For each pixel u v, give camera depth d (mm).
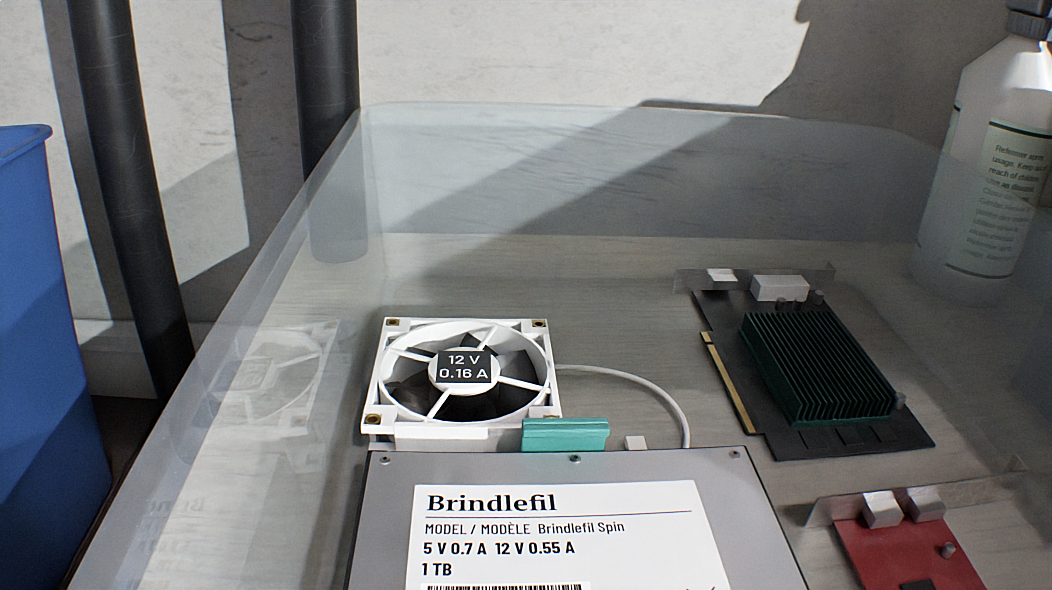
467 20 454
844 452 276
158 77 458
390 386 285
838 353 321
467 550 199
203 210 513
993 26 461
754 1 453
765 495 221
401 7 447
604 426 235
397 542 200
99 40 352
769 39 466
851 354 319
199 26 443
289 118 481
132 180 399
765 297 391
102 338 558
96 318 558
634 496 221
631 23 459
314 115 383
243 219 519
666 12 456
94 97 367
